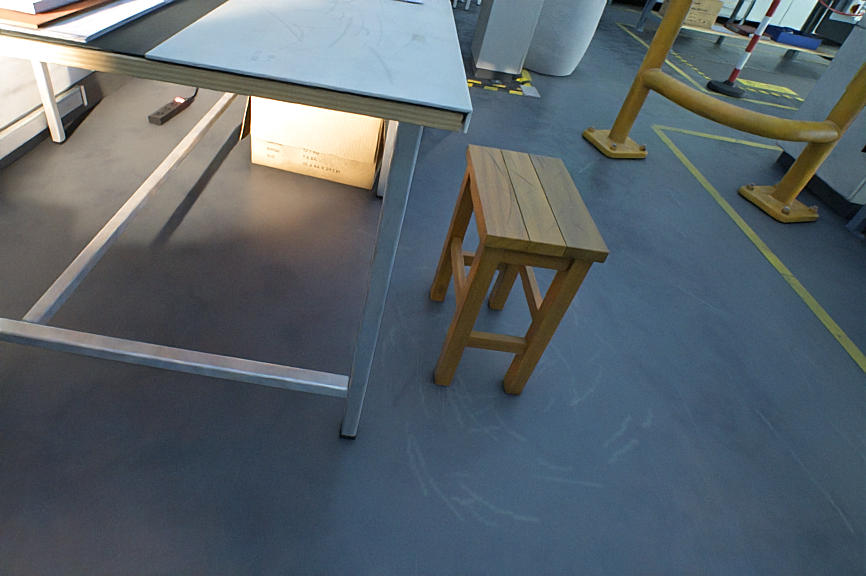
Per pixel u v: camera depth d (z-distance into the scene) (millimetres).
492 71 2729
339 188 1609
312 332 1107
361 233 1431
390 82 440
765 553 848
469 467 904
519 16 2537
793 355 1281
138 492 782
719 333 1309
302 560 741
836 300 1517
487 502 856
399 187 573
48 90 1463
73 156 1526
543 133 2244
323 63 454
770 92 3517
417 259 1374
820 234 1860
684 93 1836
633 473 941
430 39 577
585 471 930
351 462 878
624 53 3790
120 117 1773
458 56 538
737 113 1718
